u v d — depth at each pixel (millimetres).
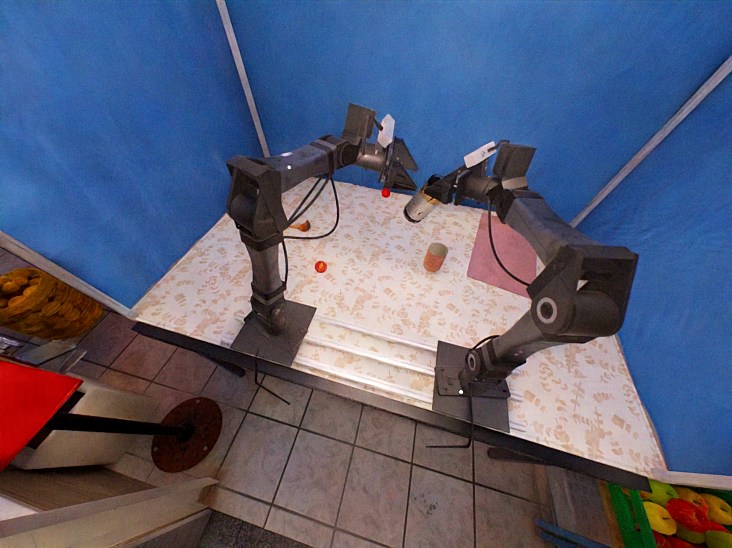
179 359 1437
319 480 1129
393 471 1159
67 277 572
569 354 713
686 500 757
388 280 853
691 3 569
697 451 516
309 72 888
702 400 527
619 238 827
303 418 1280
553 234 348
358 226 1021
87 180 585
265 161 417
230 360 667
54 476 899
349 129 563
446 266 904
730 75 617
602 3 603
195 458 1147
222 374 1397
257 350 655
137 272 746
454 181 572
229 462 1156
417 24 714
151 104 672
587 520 995
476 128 885
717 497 765
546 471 1095
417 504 1091
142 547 708
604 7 607
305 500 1086
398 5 695
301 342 679
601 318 301
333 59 833
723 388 499
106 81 573
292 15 777
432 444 1231
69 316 1399
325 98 937
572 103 762
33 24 457
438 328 748
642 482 540
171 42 689
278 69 902
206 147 873
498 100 806
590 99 742
